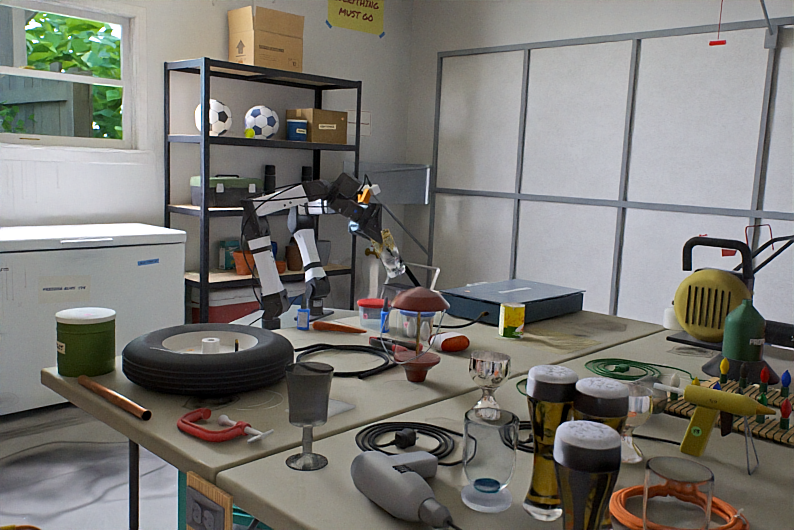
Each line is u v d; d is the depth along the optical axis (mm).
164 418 1443
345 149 4854
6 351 3299
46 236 3396
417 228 5906
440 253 5715
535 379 1067
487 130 5314
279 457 1279
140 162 4292
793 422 1586
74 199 4057
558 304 2560
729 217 4171
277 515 1092
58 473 2844
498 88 5221
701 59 4219
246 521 2290
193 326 1832
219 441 1334
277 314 2330
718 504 1117
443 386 1727
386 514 1089
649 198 4493
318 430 1413
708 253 4267
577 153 4816
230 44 4567
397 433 1341
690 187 4313
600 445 813
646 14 4456
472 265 5499
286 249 4780
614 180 4646
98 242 3499
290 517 1073
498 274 5336
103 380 1665
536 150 5035
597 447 812
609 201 4645
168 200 4458
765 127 3981
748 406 1298
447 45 5556
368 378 1765
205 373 1533
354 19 5353
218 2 4541
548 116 4950
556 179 4941
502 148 5233
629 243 4605
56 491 2695
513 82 5128
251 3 4711
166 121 4355
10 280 3273
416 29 5764
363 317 2287
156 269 3775
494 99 5252
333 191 2260
